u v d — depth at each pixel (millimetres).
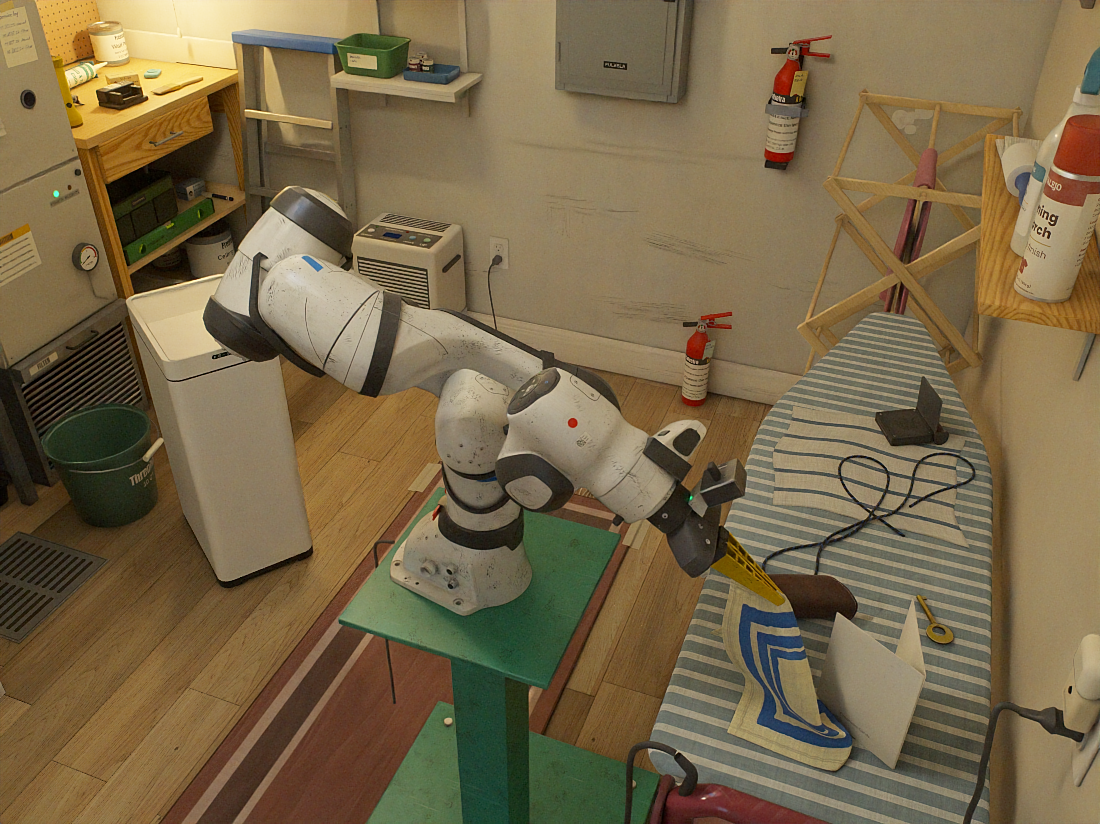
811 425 1674
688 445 1030
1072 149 1116
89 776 2099
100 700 2264
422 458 3025
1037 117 2340
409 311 1078
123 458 2635
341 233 1143
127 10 3374
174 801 2051
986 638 1282
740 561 1065
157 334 2256
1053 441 1357
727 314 3088
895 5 2515
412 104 3172
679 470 1008
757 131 2816
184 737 2182
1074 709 877
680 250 3107
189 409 2238
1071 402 1299
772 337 3155
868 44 2587
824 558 1405
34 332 2715
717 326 3114
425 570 1491
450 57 3036
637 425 3175
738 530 1453
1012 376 1842
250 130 3302
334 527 2760
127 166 2917
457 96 3024
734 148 2867
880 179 2764
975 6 2452
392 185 3368
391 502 2851
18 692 2281
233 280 1127
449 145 3204
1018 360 1814
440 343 1084
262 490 2464
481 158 3187
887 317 1987
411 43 3058
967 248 2677
